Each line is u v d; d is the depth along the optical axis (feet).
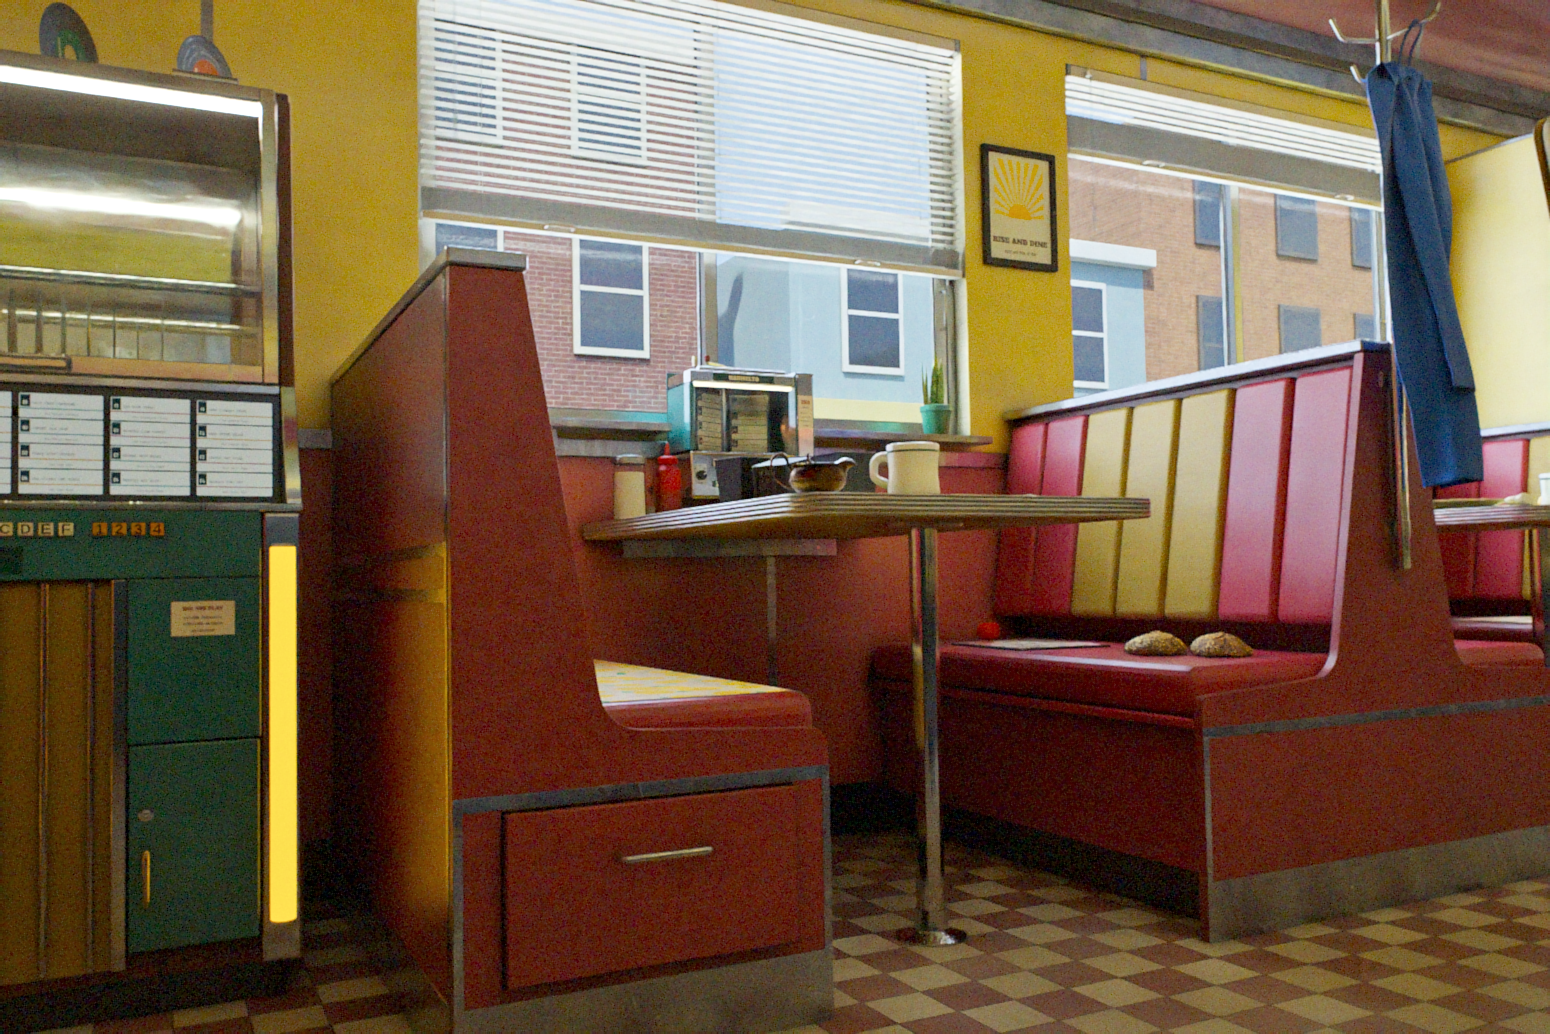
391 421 6.345
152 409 6.411
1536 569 9.768
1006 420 10.840
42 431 6.186
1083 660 7.900
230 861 6.125
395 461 6.241
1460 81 13.775
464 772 5.103
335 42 8.490
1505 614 12.840
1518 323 12.929
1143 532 9.196
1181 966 6.505
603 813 5.306
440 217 8.766
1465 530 10.875
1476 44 13.897
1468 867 7.897
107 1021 5.975
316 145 8.404
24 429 6.151
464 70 8.971
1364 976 6.295
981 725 8.991
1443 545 13.185
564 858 5.221
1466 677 7.980
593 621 9.129
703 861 5.502
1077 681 7.881
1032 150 11.169
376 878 6.714
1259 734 7.134
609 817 5.317
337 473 8.104
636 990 5.387
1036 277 11.125
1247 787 7.074
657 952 5.387
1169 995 6.065
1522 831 8.157
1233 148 12.337
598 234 9.290
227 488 6.553
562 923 5.205
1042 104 11.244
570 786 5.300
